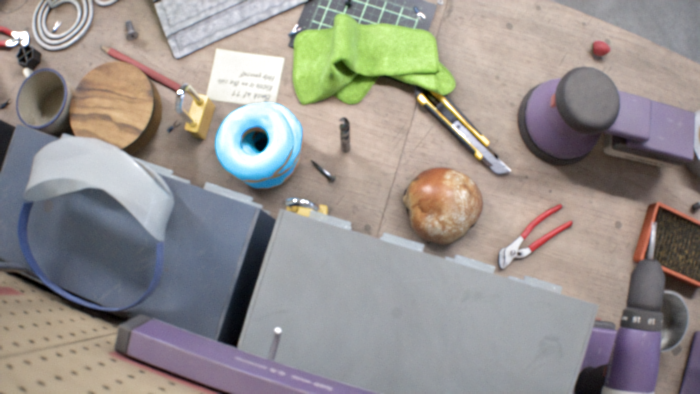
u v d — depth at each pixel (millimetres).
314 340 551
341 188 848
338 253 559
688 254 817
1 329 392
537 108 814
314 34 867
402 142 856
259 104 761
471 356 550
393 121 859
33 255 597
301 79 854
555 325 553
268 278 557
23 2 879
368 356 550
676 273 808
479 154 841
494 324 553
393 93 863
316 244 560
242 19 866
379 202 846
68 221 601
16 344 375
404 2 876
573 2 1825
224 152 740
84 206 603
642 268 624
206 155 852
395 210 845
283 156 747
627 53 874
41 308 519
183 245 599
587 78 721
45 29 867
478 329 553
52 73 797
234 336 689
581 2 1826
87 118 788
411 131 857
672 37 1819
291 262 558
